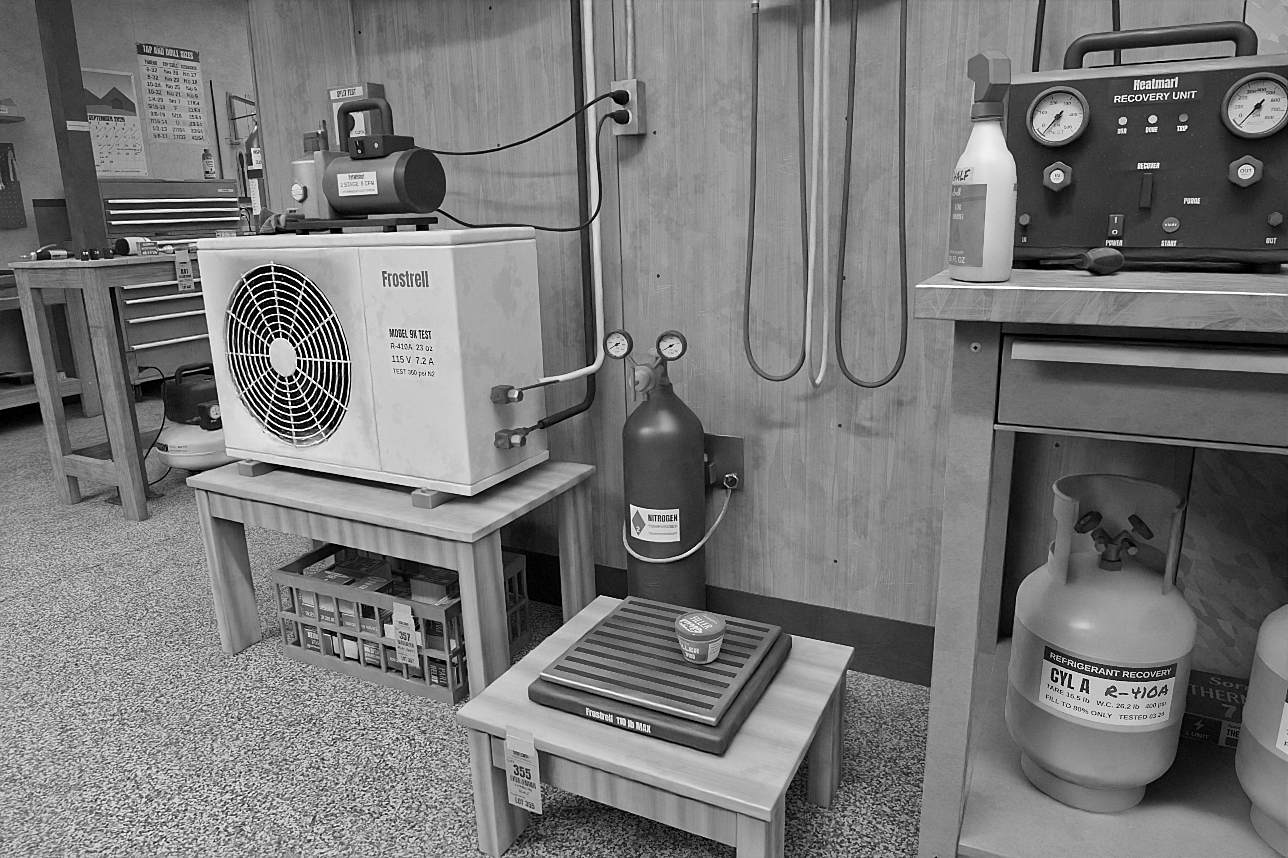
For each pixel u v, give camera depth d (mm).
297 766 1530
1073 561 1160
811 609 1815
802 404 1724
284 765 1533
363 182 1545
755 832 1052
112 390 2732
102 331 2683
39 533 2749
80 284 2684
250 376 1791
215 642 1998
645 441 1673
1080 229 1029
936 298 906
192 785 1478
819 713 1217
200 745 1596
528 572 2168
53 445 2998
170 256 2847
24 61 4438
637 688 1200
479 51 1888
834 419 1699
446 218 2038
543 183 1889
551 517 2097
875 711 1652
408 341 1560
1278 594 1397
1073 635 1068
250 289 1888
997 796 1169
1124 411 882
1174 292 801
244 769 1522
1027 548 1579
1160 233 985
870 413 1662
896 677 1758
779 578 1839
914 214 1538
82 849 1320
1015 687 1172
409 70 1990
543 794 1442
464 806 1416
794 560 1813
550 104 1835
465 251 1500
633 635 1354
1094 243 1024
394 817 1392
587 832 1349
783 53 1580
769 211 1663
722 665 1256
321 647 1862
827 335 1626
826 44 1471
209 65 5433
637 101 1697
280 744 1596
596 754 1140
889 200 1553
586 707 1202
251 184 2340
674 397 1712
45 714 1702
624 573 2026
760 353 1741
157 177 5193
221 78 5521
